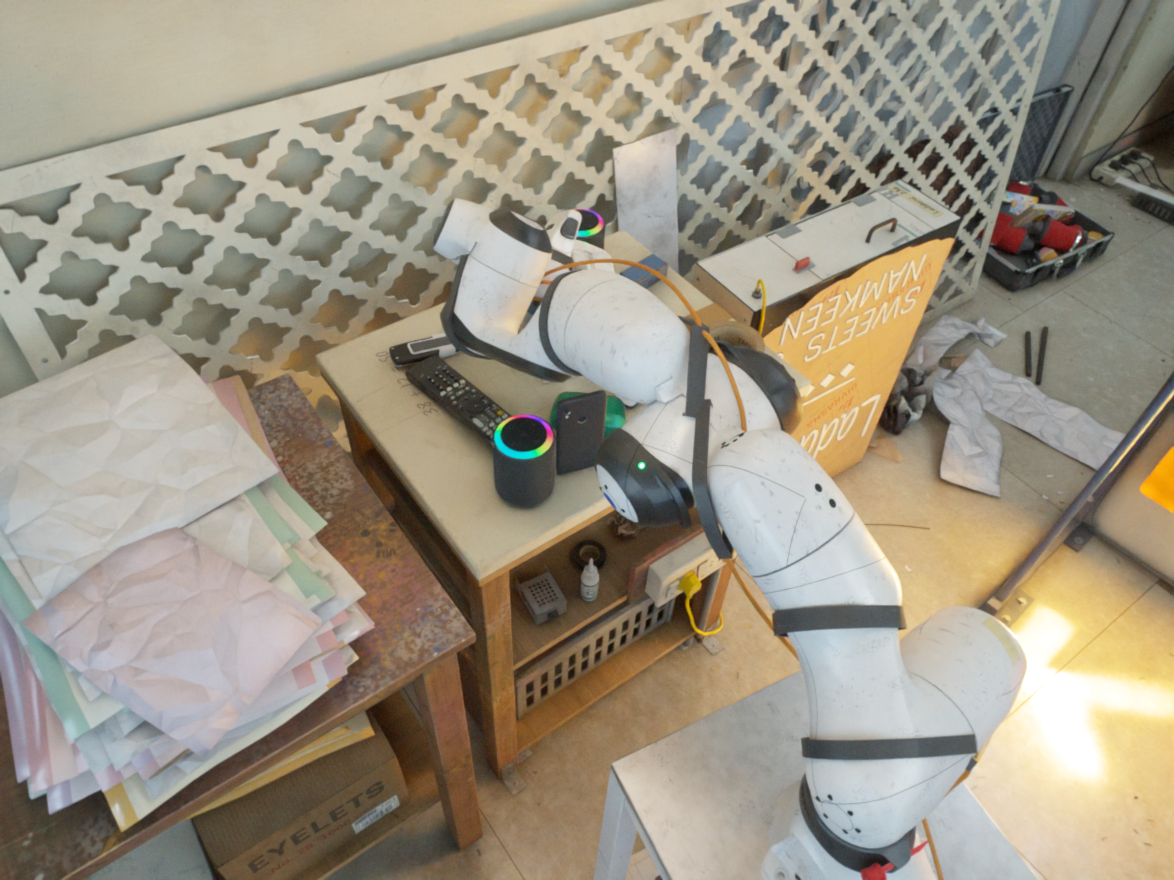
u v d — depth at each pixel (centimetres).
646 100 174.8
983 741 77.4
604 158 177.9
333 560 102.6
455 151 149.0
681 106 171.9
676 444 82.0
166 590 92.5
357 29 130.5
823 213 178.2
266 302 151.1
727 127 181.8
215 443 106.9
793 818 98.5
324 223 142.5
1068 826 173.8
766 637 198.8
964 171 244.2
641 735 182.5
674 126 184.3
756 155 212.1
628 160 170.8
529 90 156.2
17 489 100.8
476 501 120.7
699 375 83.7
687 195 185.7
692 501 82.4
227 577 93.5
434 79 140.1
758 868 102.8
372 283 162.3
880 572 76.2
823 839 93.5
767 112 186.1
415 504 144.2
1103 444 242.1
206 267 135.3
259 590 93.0
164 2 113.1
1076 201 322.9
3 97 109.0
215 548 97.5
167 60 117.6
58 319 131.0
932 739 73.5
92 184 120.2
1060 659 198.1
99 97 115.5
